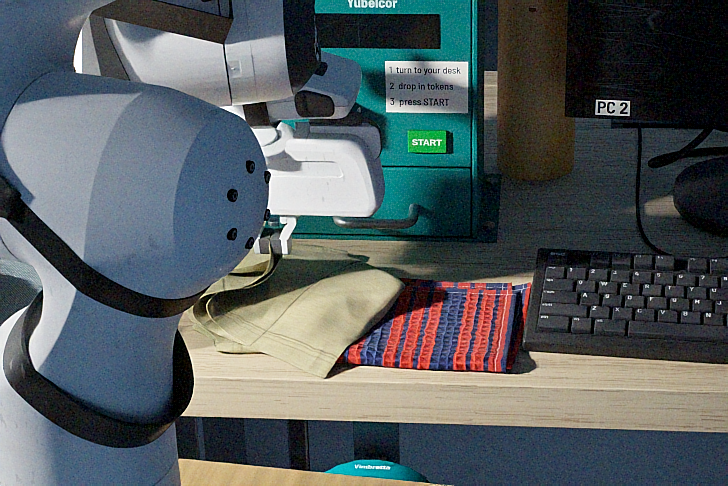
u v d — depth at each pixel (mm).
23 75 937
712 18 1576
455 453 2244
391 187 1621
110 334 942
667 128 1867
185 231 886
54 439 981
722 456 2206
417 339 1462
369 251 1629
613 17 1593
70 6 916
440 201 1622
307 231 1651
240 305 1503
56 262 917
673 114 1620
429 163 1606
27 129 911
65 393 962
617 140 1843
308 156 1419
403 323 1487
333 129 1417
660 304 1476
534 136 1736
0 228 926
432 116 1584
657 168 1777
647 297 1491
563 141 1748
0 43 919
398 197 1625
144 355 970
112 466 996
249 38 1324
